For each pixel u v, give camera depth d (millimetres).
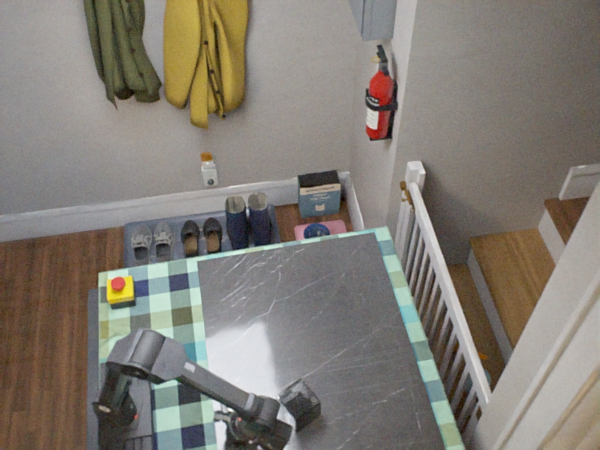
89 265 3040
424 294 2277
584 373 1080
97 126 2705
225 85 2435
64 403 2632
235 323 1807
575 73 2046
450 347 2053
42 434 2557
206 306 1842
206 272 1912
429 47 1882
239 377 1709
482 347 2544
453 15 1810
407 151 2203
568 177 2433
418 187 2260
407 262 2459
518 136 2229
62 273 3016
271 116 2806
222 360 1740
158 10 2342
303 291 1866
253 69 2602
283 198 3201
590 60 2014
